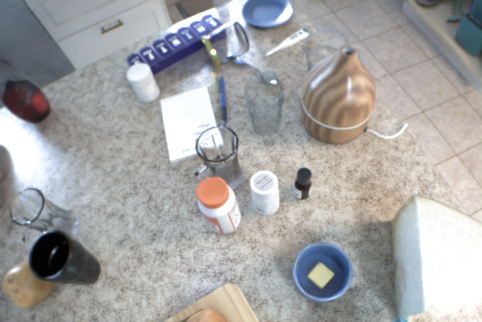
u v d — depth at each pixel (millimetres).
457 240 396
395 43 1736
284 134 559
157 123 575
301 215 523
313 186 534
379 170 538
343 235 514
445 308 483
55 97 606
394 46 1730
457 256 391
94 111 591
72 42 1369
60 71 1454
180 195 539
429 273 388
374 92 460
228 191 426
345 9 1812
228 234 520
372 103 470
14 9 1172
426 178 532
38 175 563
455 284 490
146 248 520
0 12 1162
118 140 571
